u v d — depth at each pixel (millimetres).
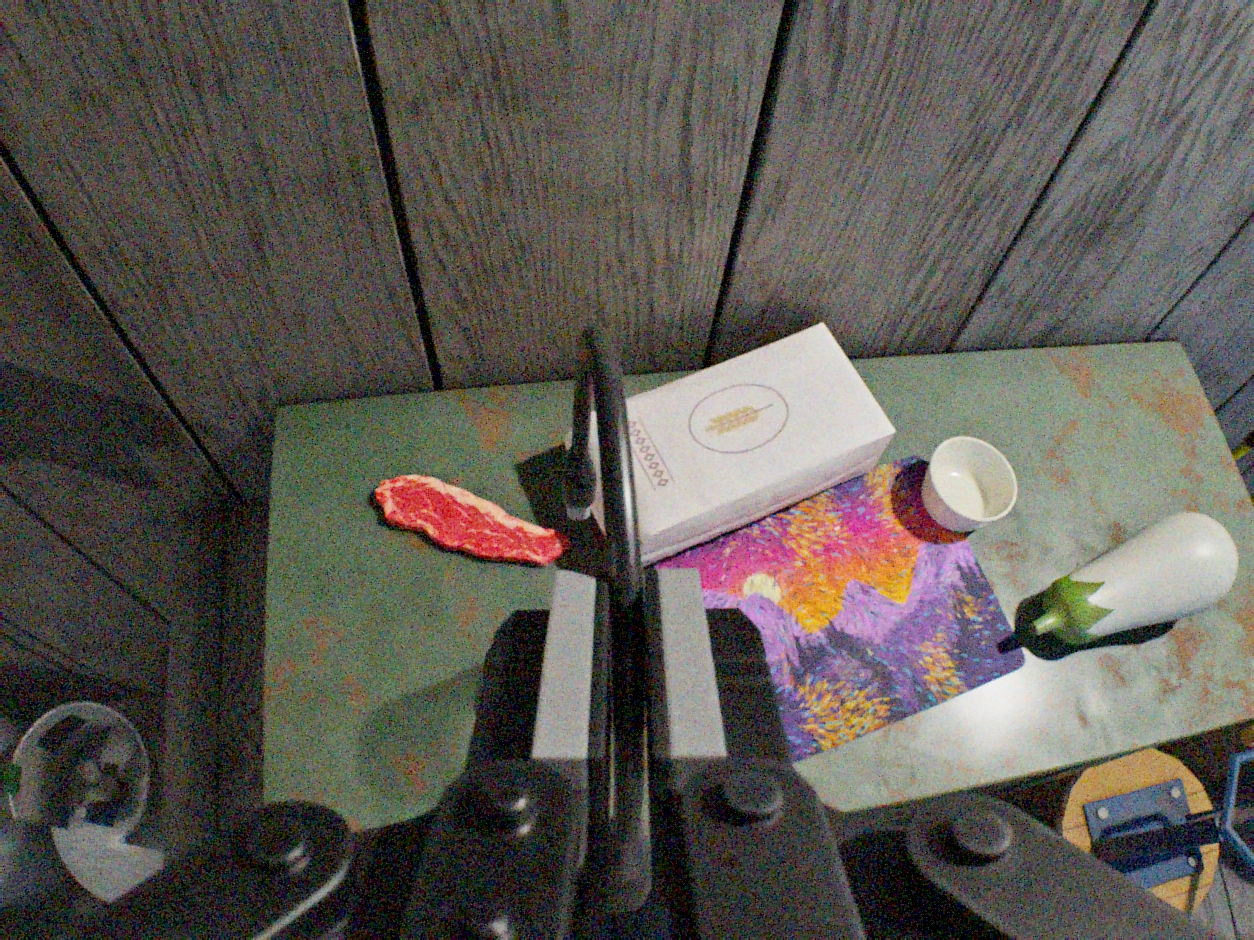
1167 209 583
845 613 606
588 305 607
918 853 66
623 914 1322
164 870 63
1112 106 488
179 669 717
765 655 99
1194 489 677
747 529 630
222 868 63
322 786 528
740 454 575
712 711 84
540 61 421
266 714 546
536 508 628
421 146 459
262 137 433
